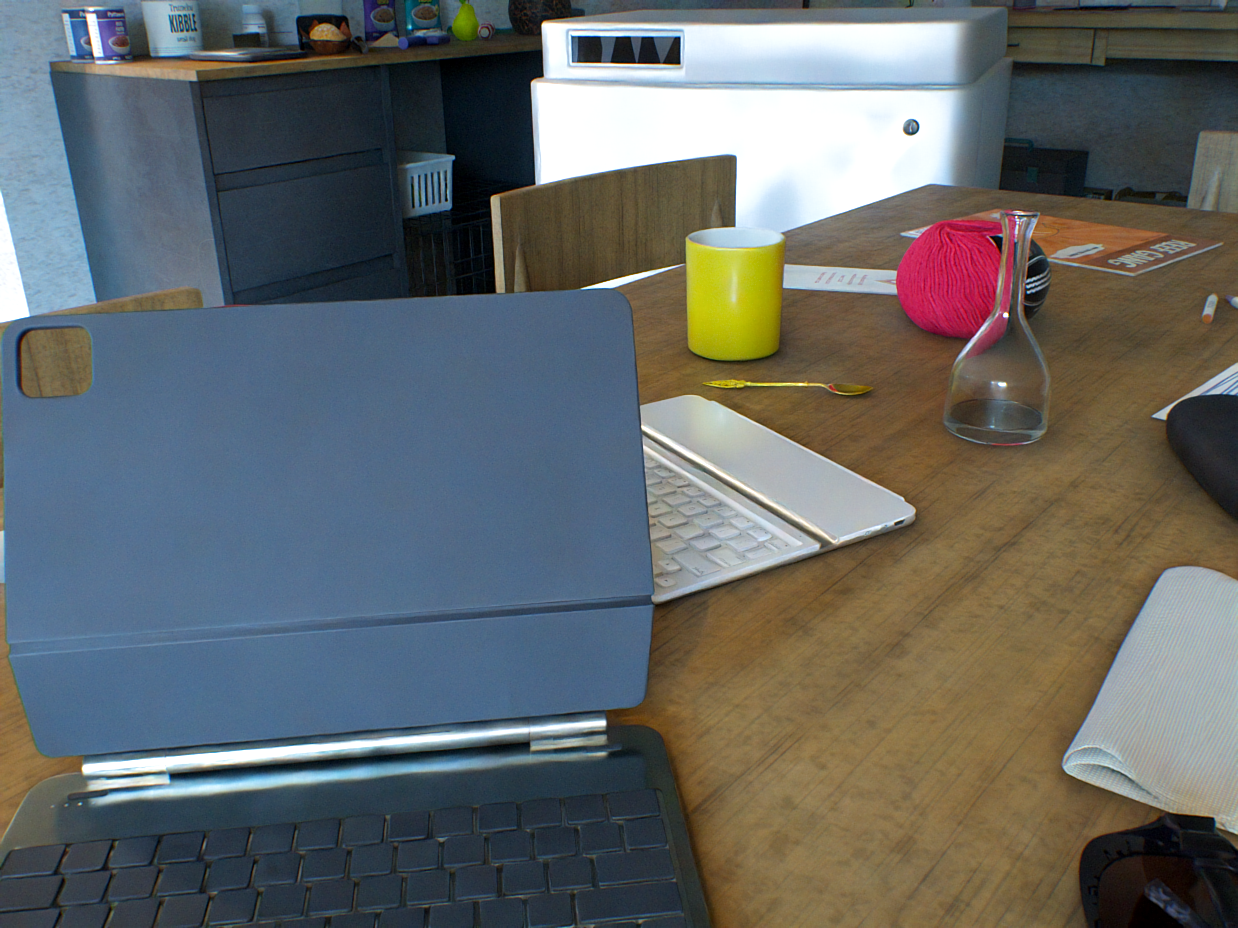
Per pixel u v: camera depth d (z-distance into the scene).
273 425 0.459
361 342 0.466
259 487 0.455
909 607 0.583
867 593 0.597
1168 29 3.482
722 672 0.533
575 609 0.462
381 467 0.461
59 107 2.550
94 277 2.701
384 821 0.428
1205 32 3.423
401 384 0.465
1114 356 0.946
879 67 1.744
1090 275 1.191
